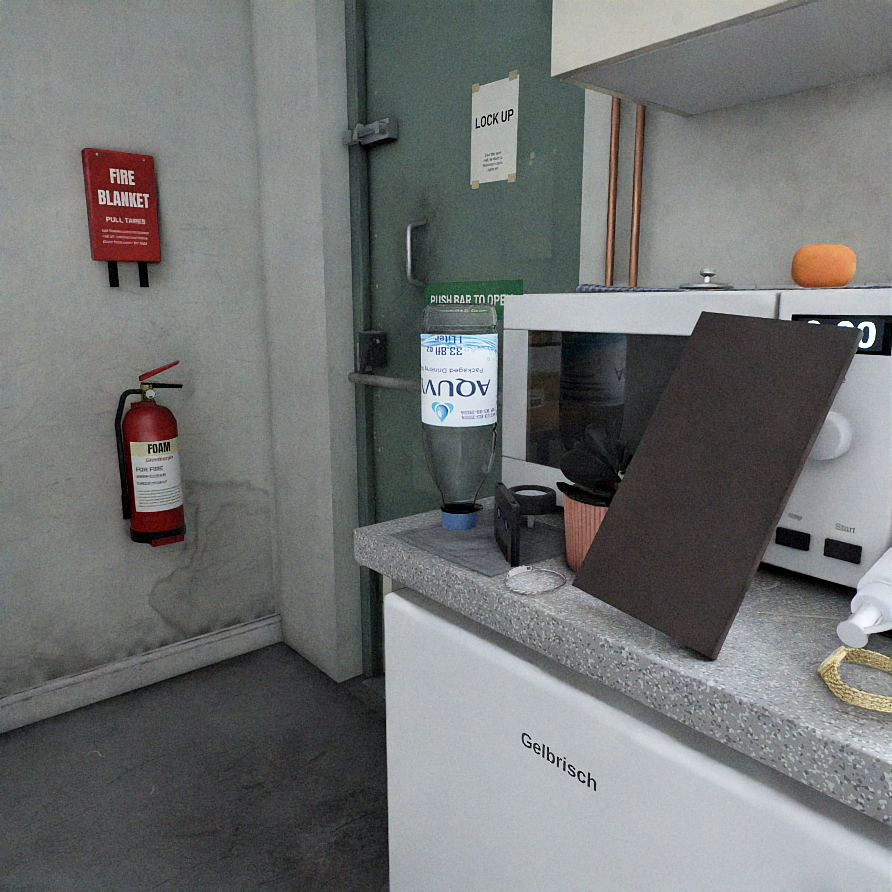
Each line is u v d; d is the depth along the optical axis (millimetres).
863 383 605
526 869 686
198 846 1575
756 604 635
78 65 1881
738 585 536
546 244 1529
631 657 553
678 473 607
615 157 1201
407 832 846
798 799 480
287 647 2485
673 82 948
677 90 984
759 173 1046
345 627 2238
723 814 510
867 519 616
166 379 2146
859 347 603
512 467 946
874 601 540
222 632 2381
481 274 1694
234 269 2230
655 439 636
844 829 453
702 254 1130
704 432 606
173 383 2161
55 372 1952
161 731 1999
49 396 1951
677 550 580
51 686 2058
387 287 1989
